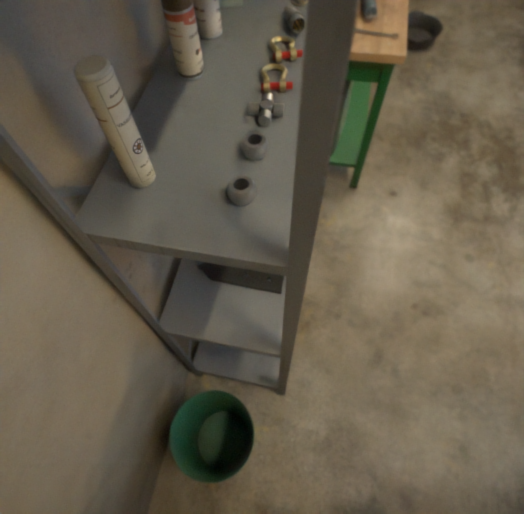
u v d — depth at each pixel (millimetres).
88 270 824
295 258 573
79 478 940
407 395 1704
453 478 1538
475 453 1576
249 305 1210
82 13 668
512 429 1612
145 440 1370
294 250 553
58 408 801
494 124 2495
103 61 523
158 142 772
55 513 859
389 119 2577
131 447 1247
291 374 1780
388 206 2220
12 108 557
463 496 1506
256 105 771
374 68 1623
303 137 360
